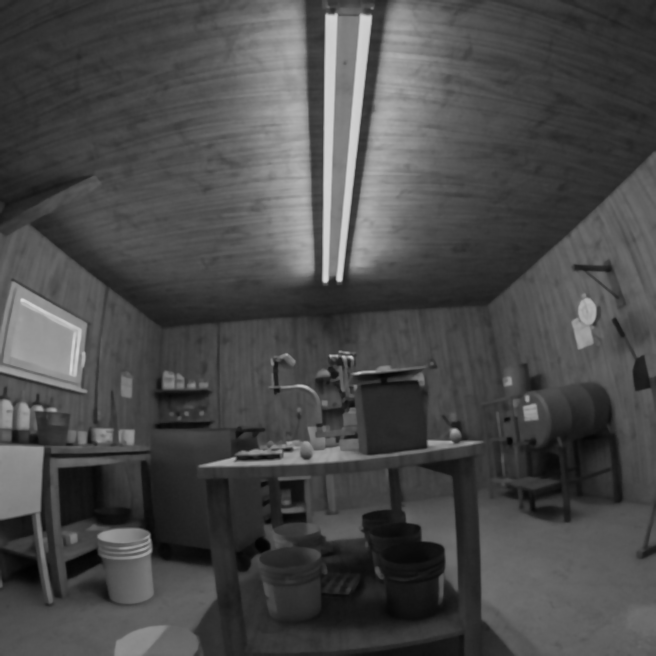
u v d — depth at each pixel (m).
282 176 1.845
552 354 2.951
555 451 2.082
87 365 2.493
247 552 2.214
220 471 0.901
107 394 2.767
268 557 1.168
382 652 0.937
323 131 1.533
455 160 1.754
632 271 1.843
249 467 0.907
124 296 3.132
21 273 1.717
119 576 1.268
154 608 1.244
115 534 1.516
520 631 0.881
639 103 1.114
